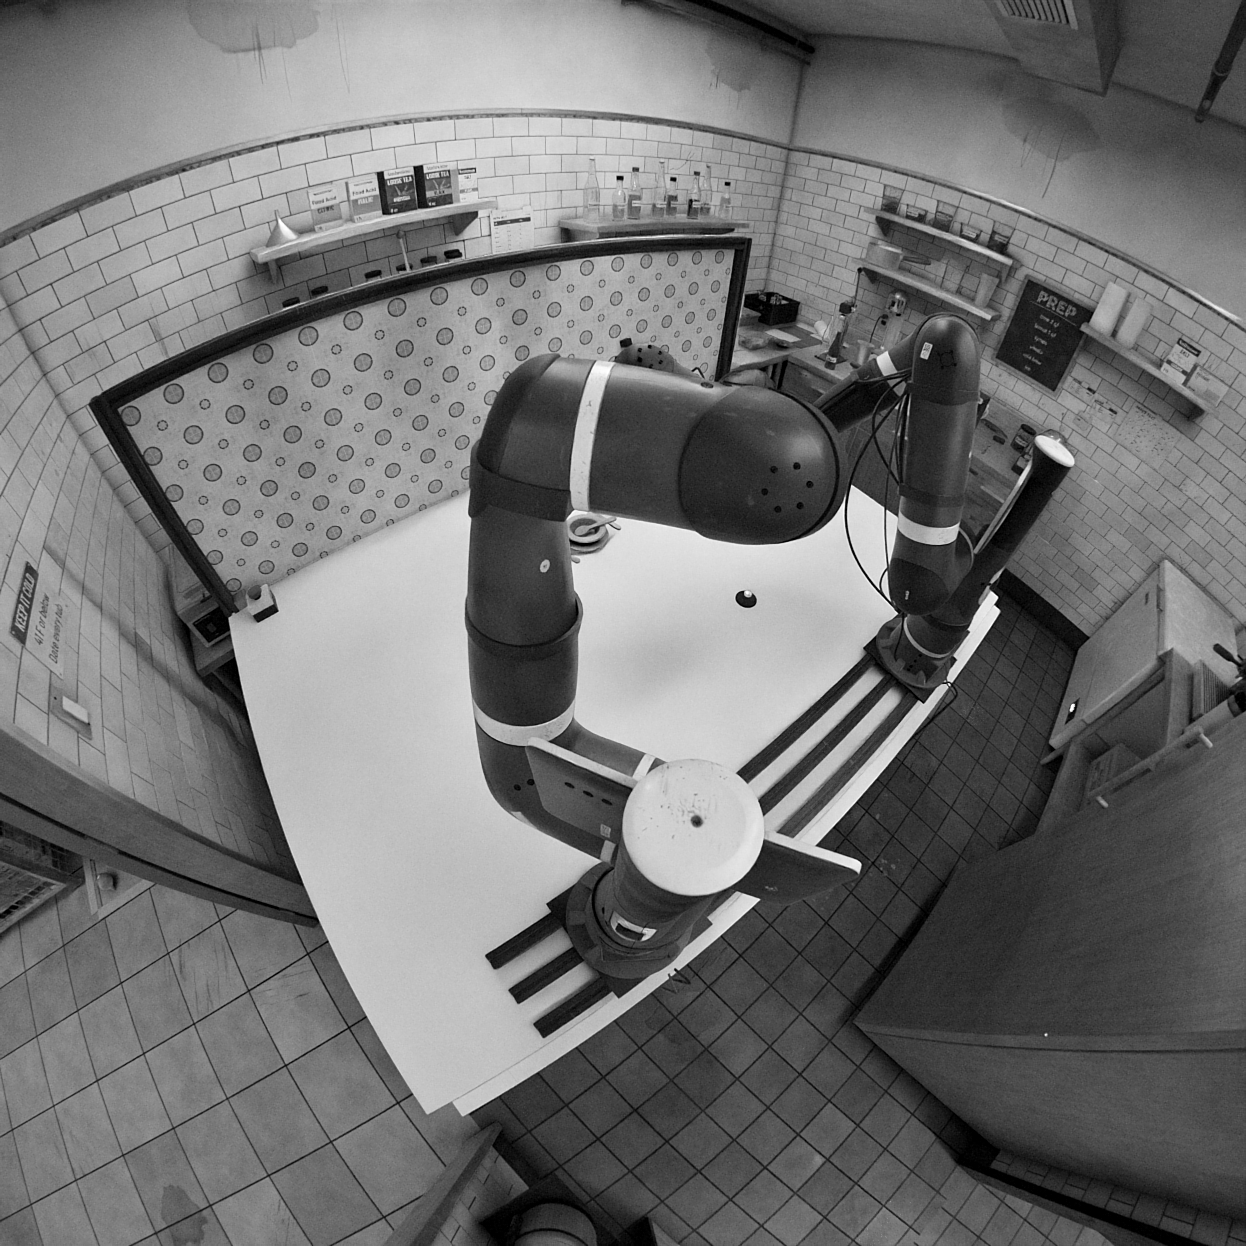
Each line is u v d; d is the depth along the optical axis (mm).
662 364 612
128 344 961
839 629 1185
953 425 587
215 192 866
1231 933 318
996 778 1827
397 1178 884
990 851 1620
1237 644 1363
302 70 761
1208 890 408
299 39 685
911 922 1471
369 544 1308
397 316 970
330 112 909
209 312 1098
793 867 309
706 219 1941
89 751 596
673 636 1151
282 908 1185
